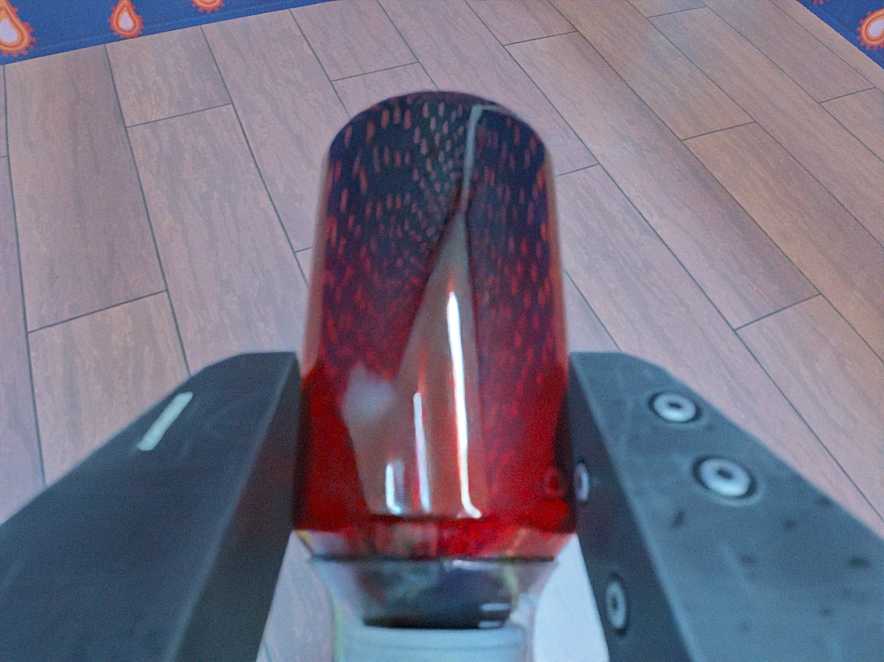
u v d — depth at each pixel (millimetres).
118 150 282
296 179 280
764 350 248
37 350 223
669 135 318
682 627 53
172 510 66
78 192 266
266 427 80
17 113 291
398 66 332
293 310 241
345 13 356
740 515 66
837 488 218
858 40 381
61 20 305
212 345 230
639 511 66
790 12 401
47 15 300
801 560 60
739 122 329
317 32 344
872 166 319
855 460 224
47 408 211
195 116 298
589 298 256
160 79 312
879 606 55
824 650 51
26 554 61
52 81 306
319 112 306
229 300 242
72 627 53
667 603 56
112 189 269
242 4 340
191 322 235
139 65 317
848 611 55
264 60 326
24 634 52
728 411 232
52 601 56
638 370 93
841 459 224
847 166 317
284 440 90
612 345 244
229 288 245
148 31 330
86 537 63
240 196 272
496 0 377
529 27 363
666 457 75
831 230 290
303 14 353
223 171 279
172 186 272
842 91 355
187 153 284
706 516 66
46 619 54
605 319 251
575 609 190
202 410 84
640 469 73
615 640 73
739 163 311
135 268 246
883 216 298
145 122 293
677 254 273
